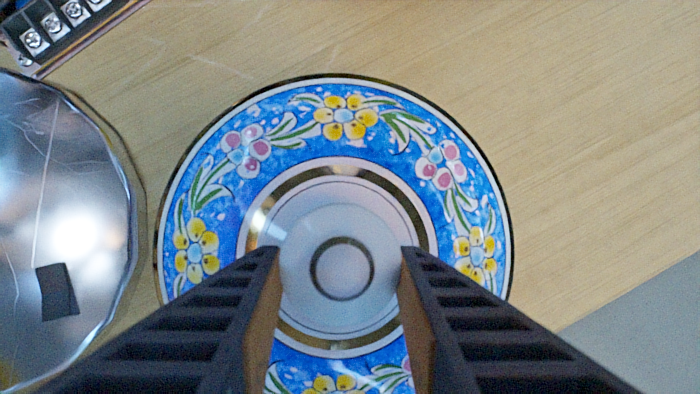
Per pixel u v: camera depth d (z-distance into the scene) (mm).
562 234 225
